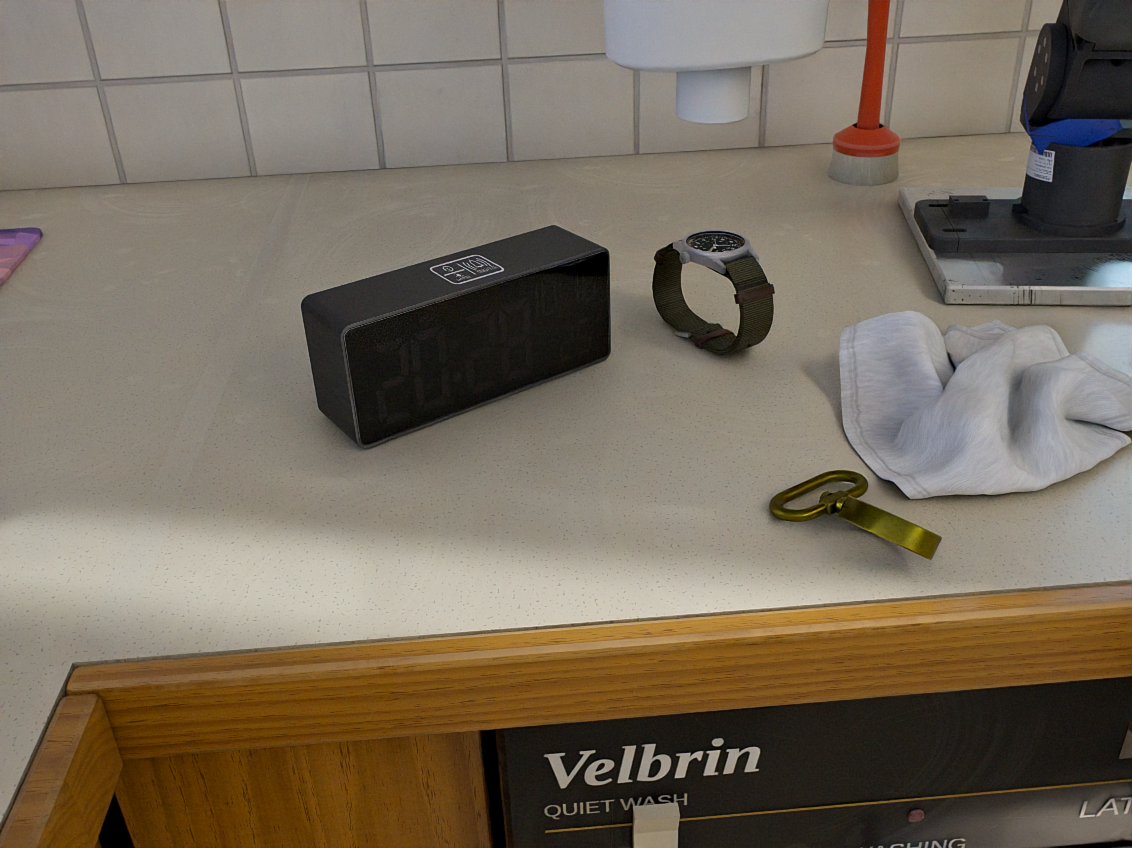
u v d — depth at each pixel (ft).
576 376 1.996
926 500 1.622
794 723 1.543
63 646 1.409
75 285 2.452
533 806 1.588
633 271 2.409
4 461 1.809
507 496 1.669
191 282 2.444
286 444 1.825
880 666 1.423
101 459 1.804
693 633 1.387
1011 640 1.417
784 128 3.146
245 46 2.919
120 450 1.827
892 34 3.034
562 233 1.989
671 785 1.588
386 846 1.734
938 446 1.665
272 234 2.690
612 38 2.004
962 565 1.487
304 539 1.592
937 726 1.569
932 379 1.789
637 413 1.873
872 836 1.682
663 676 1.402
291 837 1.706
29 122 2.975
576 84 3.037
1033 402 1.734
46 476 1.765
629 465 1.732
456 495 1.676
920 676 1.438
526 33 2.958
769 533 1.565
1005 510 1.593
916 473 1.628
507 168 3.081
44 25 2.854
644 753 1.548
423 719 1.408
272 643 1.400
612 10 1.974
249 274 2.472
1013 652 1.429
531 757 1.537
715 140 3.148
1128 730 1.602
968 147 3.099
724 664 1.400
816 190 2.829
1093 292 2.156
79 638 1.422
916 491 1.608
